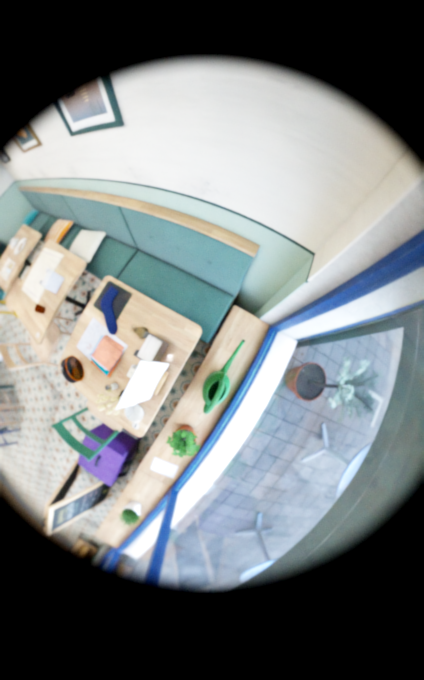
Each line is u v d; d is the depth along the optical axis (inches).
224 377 35.23
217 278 43.02
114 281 36.58
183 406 41.04
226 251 32.01
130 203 31.34
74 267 37.67
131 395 22.87
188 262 43.06
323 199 14.37
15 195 43.24
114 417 30.37
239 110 8.85
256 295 47.75
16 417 52.48
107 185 29.61
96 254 50.54
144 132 14.41
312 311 25.12
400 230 7.36
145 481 35.63
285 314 35.19
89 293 66.07
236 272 36.57
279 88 5.14
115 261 49.75
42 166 25.22
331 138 7.46
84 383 31.68
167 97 8.64
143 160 20.12
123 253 50.34
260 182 17.16
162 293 47.38
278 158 12.77
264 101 6.99
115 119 11.64
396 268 9.28
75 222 52.76
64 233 50.97
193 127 12.49
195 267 43.61
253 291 46.62
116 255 50.23
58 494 24.70
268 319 42.94
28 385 57.33
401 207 5.91
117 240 52.66
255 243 28.81
